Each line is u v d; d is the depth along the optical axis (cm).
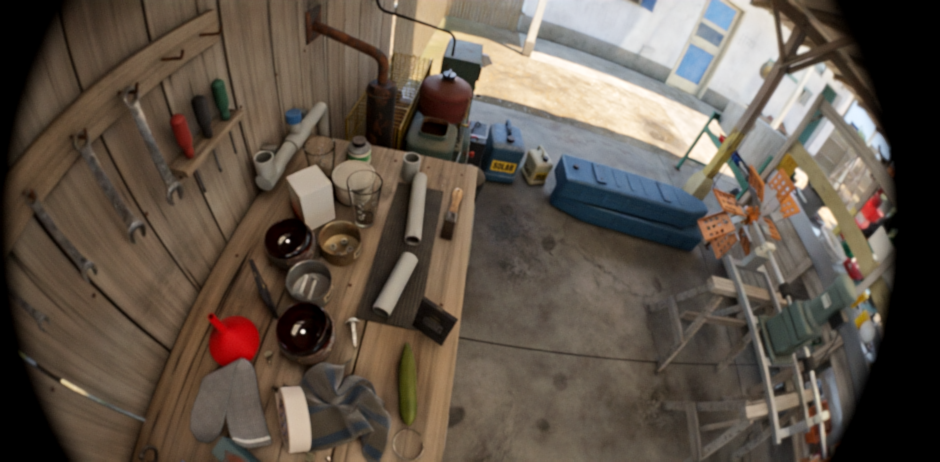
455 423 135.2
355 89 158.5
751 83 466.3
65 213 28.2
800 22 125.1
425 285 80.5
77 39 22.4
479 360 156.6
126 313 43.5
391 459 54.5
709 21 420.7
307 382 59.7
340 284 76.9
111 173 36.8
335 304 73.4
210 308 65.7
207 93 57.0
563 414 143.9
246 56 66.3
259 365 60.7
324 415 56.6
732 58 445.9
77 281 31.4
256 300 69.8
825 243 135.5
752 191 136.9
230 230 78.7
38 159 20.7
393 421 59.5
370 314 73.1
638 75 505.8
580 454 131.3
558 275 198.1
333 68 122.6
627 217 221.1
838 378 91.5
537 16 386.6
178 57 39.4
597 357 166.9
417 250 86.7
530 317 176.6
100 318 36.6
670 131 378.5
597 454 131.7
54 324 26.0
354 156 99.0
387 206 95.0
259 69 73.6
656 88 485.2
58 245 28.3
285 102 92.8
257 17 64.6
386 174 103.4
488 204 226.5
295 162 100.3
